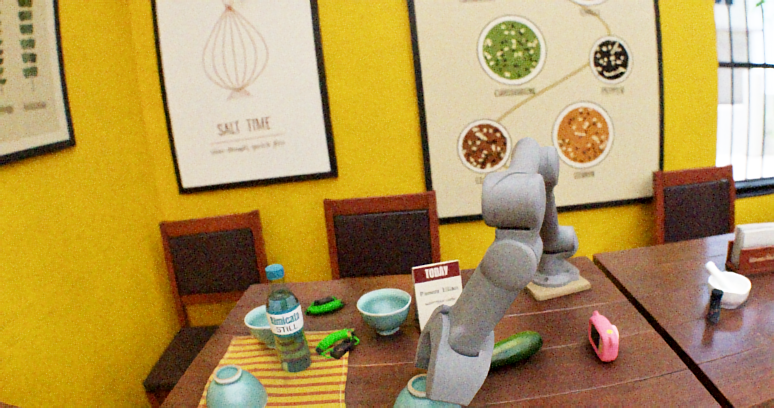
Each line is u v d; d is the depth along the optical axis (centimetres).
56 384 97.5
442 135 158.5
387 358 81.0
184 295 157.3
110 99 139.0
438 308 60.5
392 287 111.3
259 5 147.5
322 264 175.4
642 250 112.8
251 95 156.3
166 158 165.7
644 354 69.8
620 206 165.6
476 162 160.7
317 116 157.9
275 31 150.0
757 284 82.9
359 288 112.6
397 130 160.6
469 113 156.1
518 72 151.6
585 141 157.2
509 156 159.7
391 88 156.6
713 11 142.8
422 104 155.5
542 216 49.2
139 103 158.1
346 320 96.9
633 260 107.7
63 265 110.0
